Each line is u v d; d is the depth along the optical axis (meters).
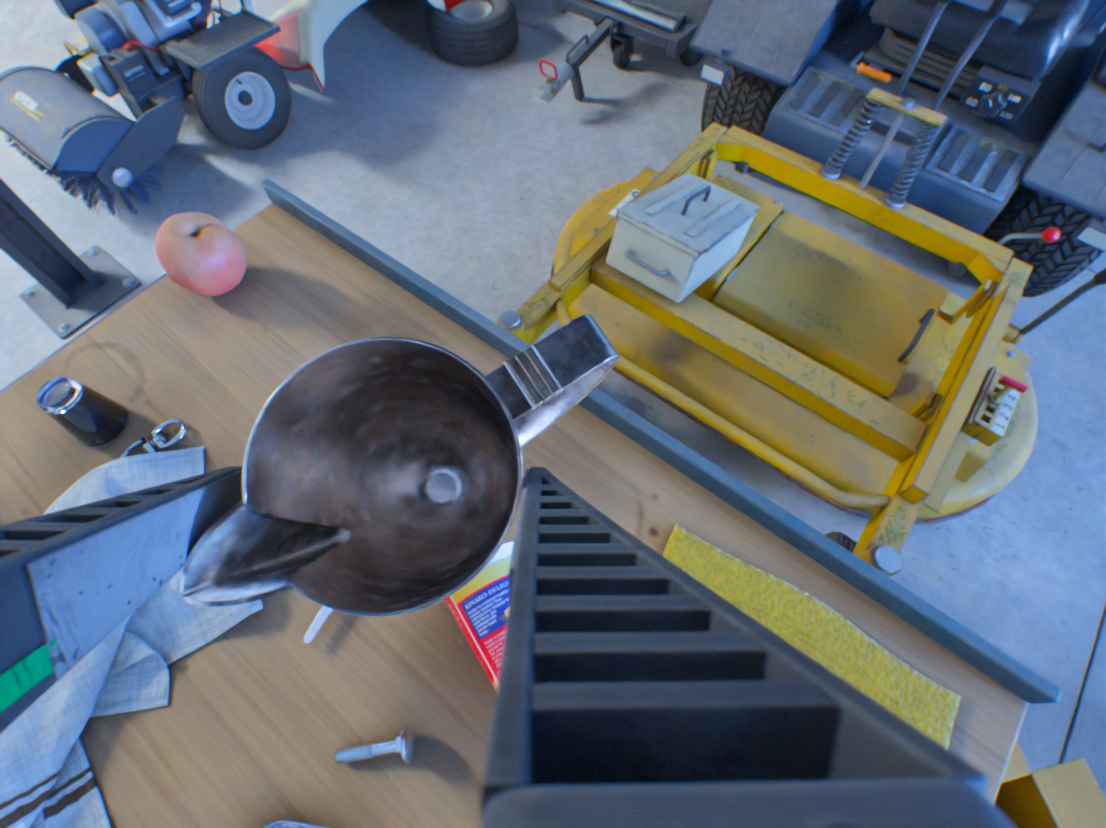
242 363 0.545
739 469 1.415
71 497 0.466
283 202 0.629
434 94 2.190
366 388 0.162
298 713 0.399
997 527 1.339
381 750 0.376
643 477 0.487
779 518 0.440
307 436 0.154
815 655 0.411
